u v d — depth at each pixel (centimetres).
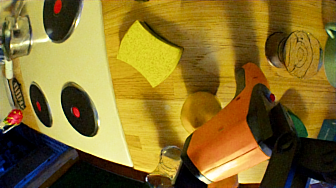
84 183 175.8
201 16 19.1
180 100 25.0
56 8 26.1
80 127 36.7
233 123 8.7
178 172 11.2
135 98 27.9
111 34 24.8
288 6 13.7
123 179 193.5
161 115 27.3
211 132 10.0
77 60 29.6
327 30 11.1
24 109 53.9
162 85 25.1
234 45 19.1
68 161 209.3
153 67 21.5
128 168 187.7
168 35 21.8
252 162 8.6
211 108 16.9
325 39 12.5
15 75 50.2
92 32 25.8
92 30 25.6
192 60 22.0
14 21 26.5
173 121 26.9
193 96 18.9
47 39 31.4
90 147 39.9
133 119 29.9
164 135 28.8
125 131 32.0
